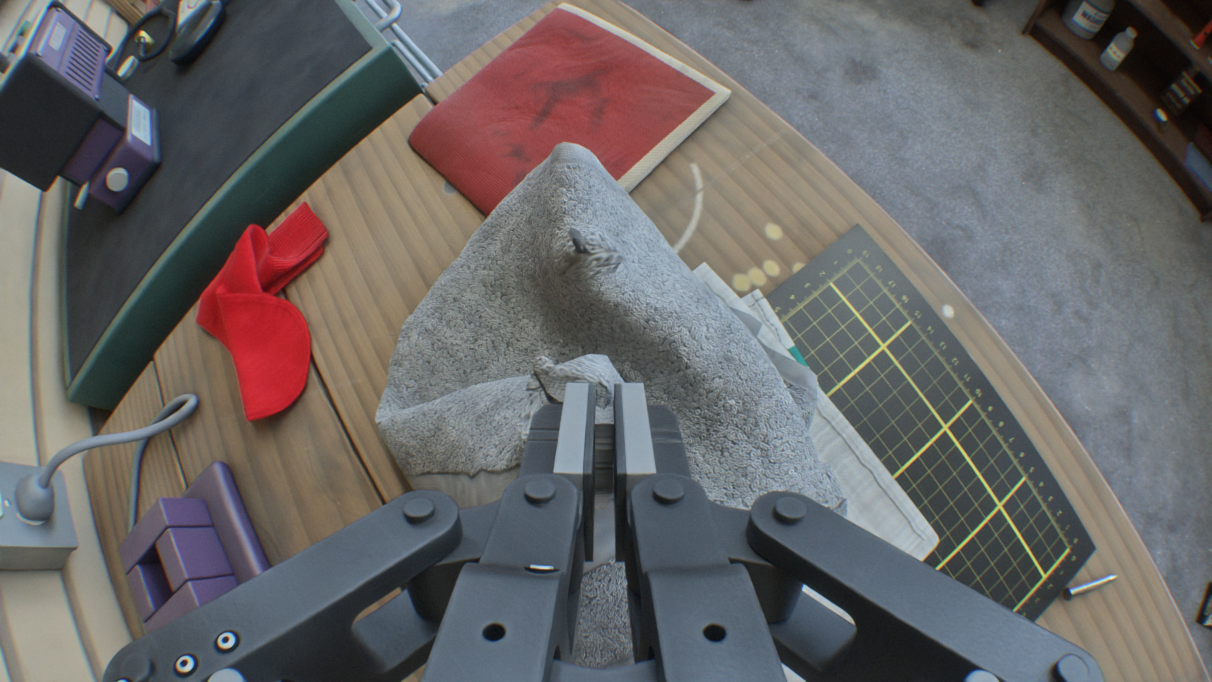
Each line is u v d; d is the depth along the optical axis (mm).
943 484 198
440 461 185
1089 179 1071
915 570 58
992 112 1181
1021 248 1066
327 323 279
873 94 1257
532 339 224
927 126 1203
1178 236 959
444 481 184
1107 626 156
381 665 63
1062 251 1039
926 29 1297
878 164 1197
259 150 311
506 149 282
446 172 288
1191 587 694
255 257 291
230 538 233
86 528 271
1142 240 989
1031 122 1151
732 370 185
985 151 1154
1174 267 943
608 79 285
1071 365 961
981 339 214
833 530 67
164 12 457
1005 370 208
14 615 162
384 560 61
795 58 1331
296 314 282
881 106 1243
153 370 303
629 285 185
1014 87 1191
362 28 335
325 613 52
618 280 185
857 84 1275
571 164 190
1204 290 897
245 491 259
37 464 250
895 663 51
